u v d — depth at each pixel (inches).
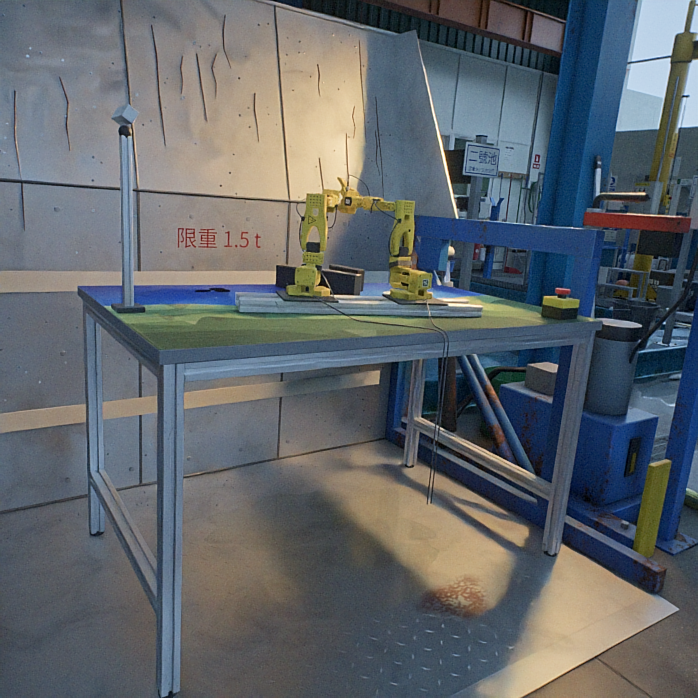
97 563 67.05
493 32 346.85
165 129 77.89
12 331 71.87
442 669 55.26
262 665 54.16
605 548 73.72
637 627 63.39
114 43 74.78
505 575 70.12
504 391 95.57
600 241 72.37
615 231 434.63
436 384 123.93
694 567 75.68
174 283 80.86
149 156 76.71
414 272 63.60
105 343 77.93
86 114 72.82
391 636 58.92
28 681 50.98
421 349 56.15
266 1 85.83
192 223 80.49
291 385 94.61
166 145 77.91
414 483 91.52
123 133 51.29
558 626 62.20
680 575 73.72
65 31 71.83
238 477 89.41
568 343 66.67
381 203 65.95
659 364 169.33
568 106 114.14
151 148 76.87
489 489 88.40
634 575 70.93
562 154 116.21
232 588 64.33
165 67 78.10
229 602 62.12
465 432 115.26
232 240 84.05
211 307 59.62
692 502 90.25
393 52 98.30
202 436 88.41
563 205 116.79
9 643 54.94
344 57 93.11
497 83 411.76
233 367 46.54
